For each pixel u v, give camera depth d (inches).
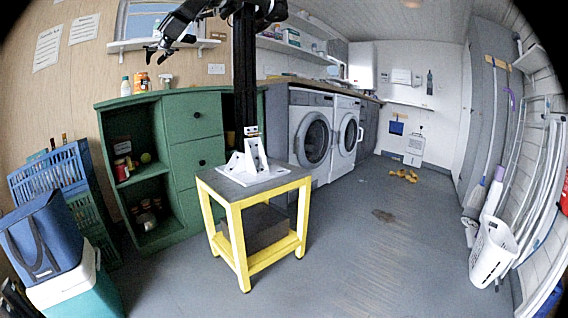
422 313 21.47
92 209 27.80
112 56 26.68
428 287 25.89
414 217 47.96
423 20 42.90
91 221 25.58
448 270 27.93
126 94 30.58
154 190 47.27
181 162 35.41
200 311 25.94
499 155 29.72
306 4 54.94
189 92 31.47
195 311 25.82
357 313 24.80
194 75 44.83
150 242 35.81
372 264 34.13
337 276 32.47
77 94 24.03
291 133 47.40
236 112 25.91
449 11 25.44
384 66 89.75
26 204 9.51
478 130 35.94
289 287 30.97
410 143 89.89
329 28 76.34
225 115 56.04
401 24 55.14
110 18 20.31
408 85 84.18
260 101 45.41
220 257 37.80
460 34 36.51
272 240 32.62
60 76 18.13
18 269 6.63
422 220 46.15
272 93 44.28
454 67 56.49
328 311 25.94
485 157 34.69
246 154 26.99
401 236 40.96
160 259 35.96
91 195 24.72
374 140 100.55
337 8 55.53
